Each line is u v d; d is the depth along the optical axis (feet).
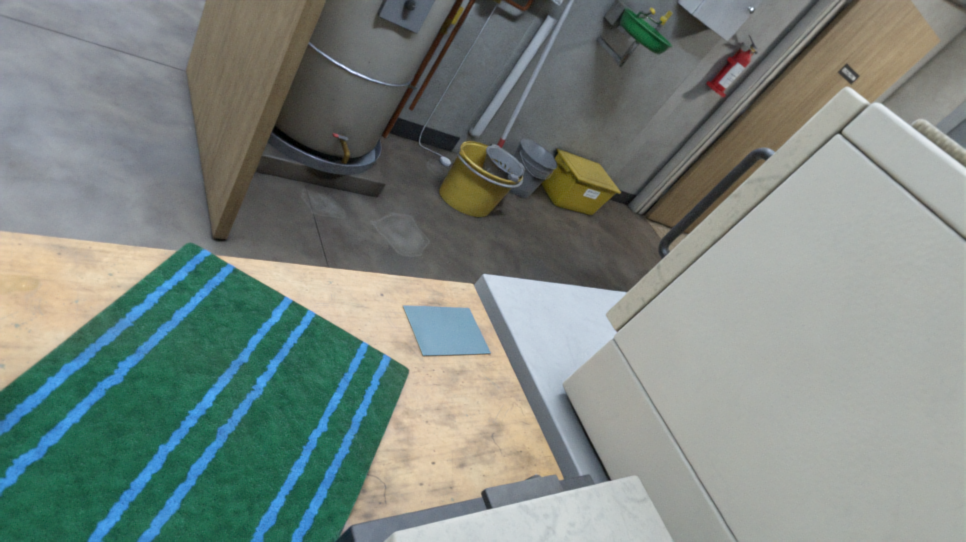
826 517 1.476
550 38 8.666
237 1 5.695
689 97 11.585
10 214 4.646
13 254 1.398
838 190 1.531
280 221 6.417
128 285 1.516
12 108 5.390
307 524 1.339
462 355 2.082
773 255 1.646
